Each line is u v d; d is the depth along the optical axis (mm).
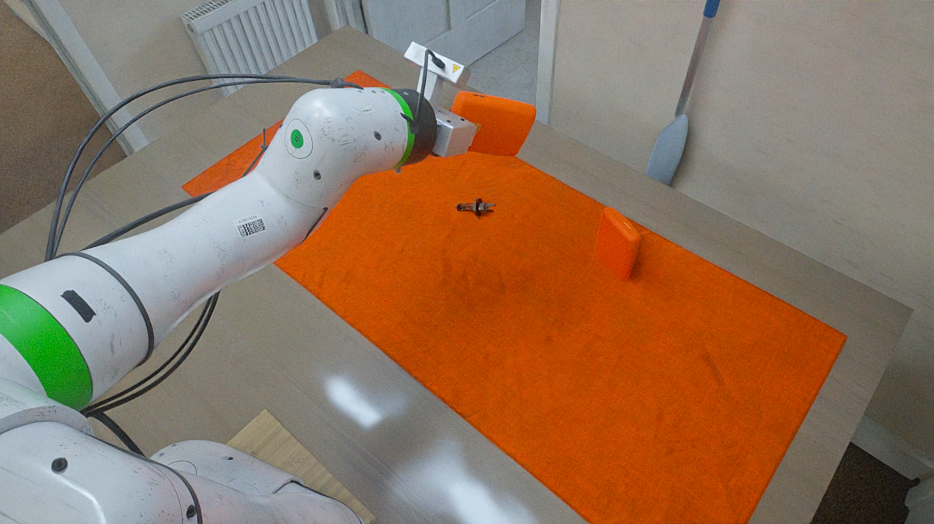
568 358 1074
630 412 1008
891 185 1172
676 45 1307
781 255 1193
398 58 1657
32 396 387
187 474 416
